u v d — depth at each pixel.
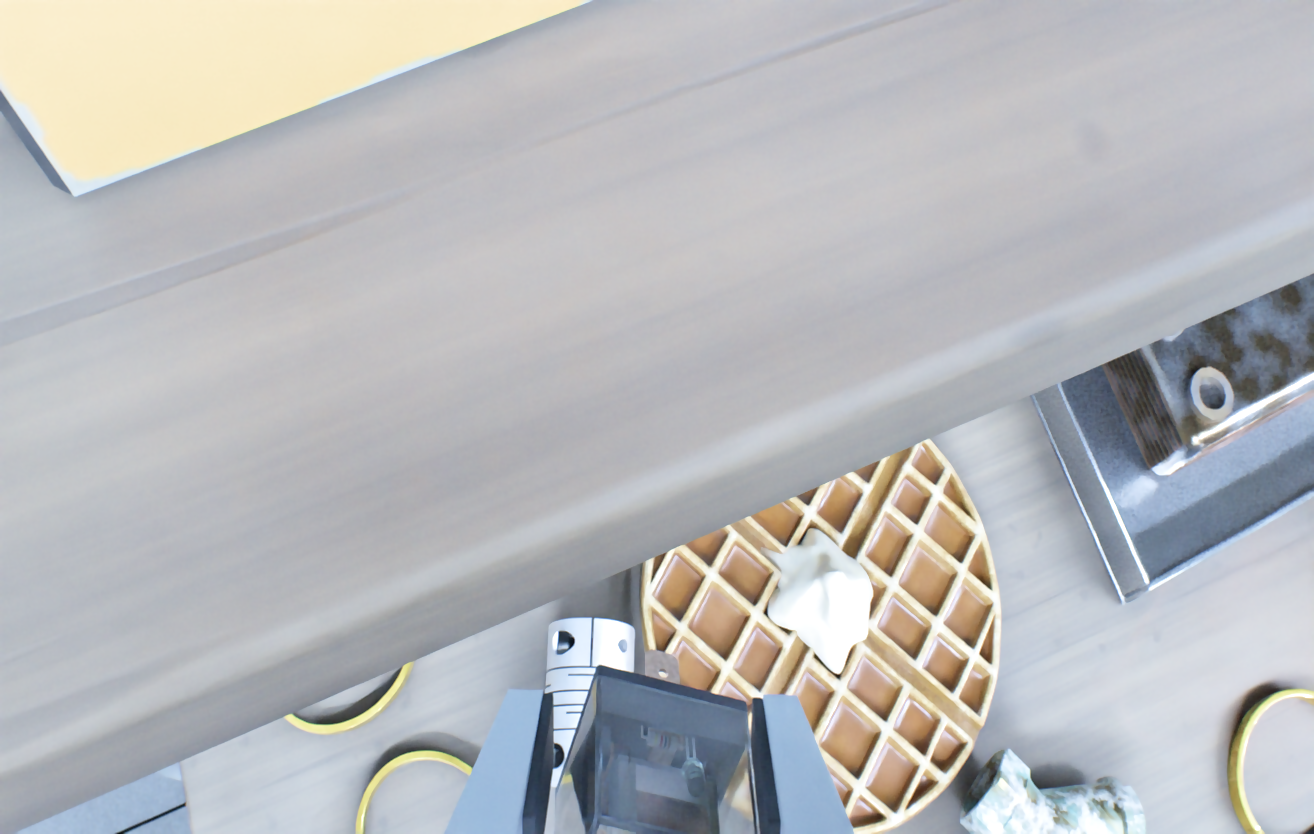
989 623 0.539
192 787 0.498
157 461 0.076
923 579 0.547
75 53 0.069
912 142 0.089
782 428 0.082
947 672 0.536
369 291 0.081
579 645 0.494
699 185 0.086
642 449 0.080
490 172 0.085
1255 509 0.584
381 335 0.080
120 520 0.075
